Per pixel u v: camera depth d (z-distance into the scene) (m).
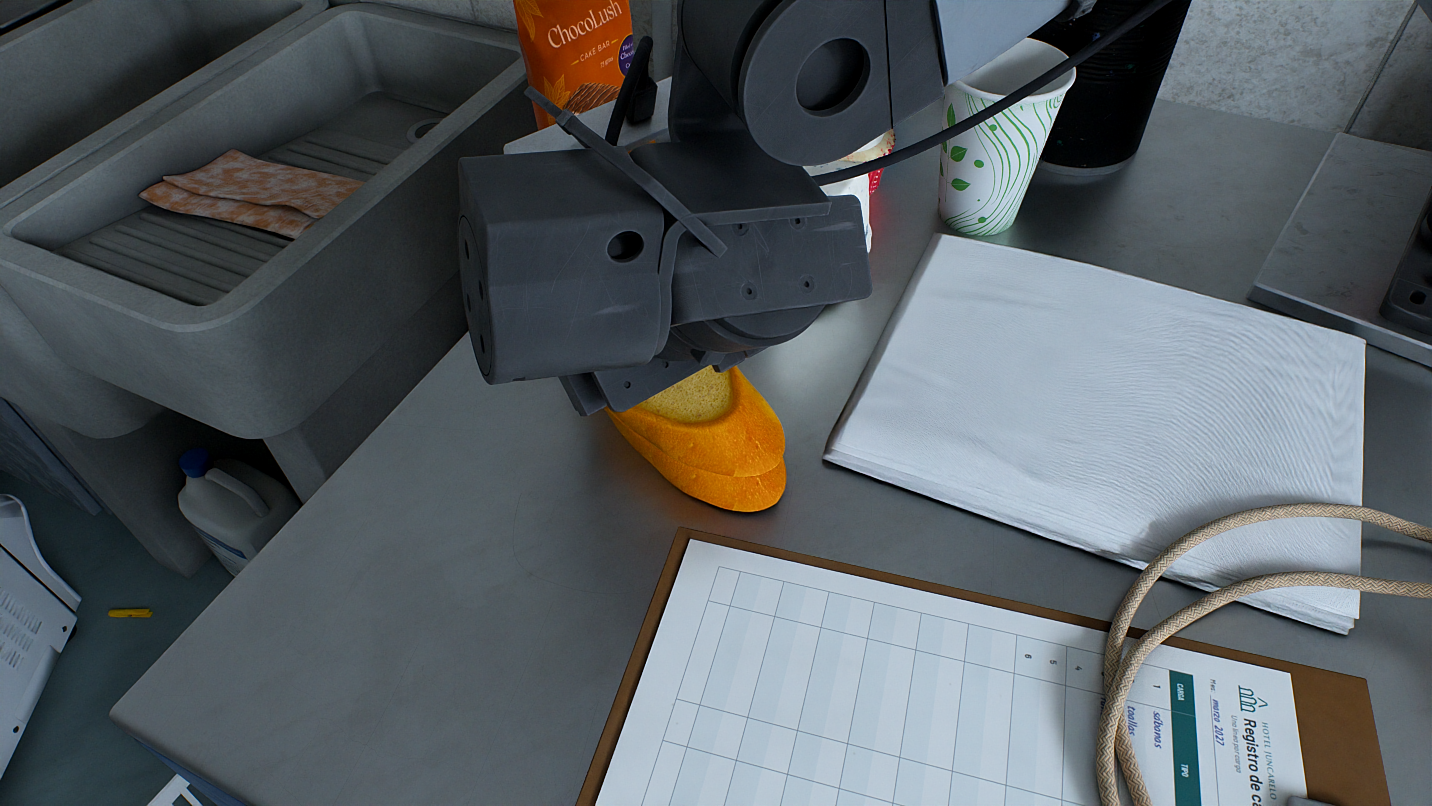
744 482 0.472
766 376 0.543
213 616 0.446
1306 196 0.621
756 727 0.397
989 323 0.548
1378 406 0.513
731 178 0.306
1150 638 0.411
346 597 0.451
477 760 0.395
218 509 1.527
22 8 1.280
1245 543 0.442
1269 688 0.402
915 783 0.379
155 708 0.415
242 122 1.150
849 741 0.392
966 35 0.271
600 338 0.299
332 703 0.414
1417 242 0.570
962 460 0.480
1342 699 0.399
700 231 0.290
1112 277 0.569
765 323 0.324
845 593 0.439
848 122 0.280
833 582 0.444
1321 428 0.486
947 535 0.465
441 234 1.062
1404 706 0.399
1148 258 0.604
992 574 0.449
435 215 1.042
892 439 0.492
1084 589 0.442
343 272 0.939
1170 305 0.552
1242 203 0.641
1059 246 0.615
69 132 1.313
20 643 1.496
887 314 0.576
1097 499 0.461
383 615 0.443
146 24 1.364
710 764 0.387
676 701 0.406
